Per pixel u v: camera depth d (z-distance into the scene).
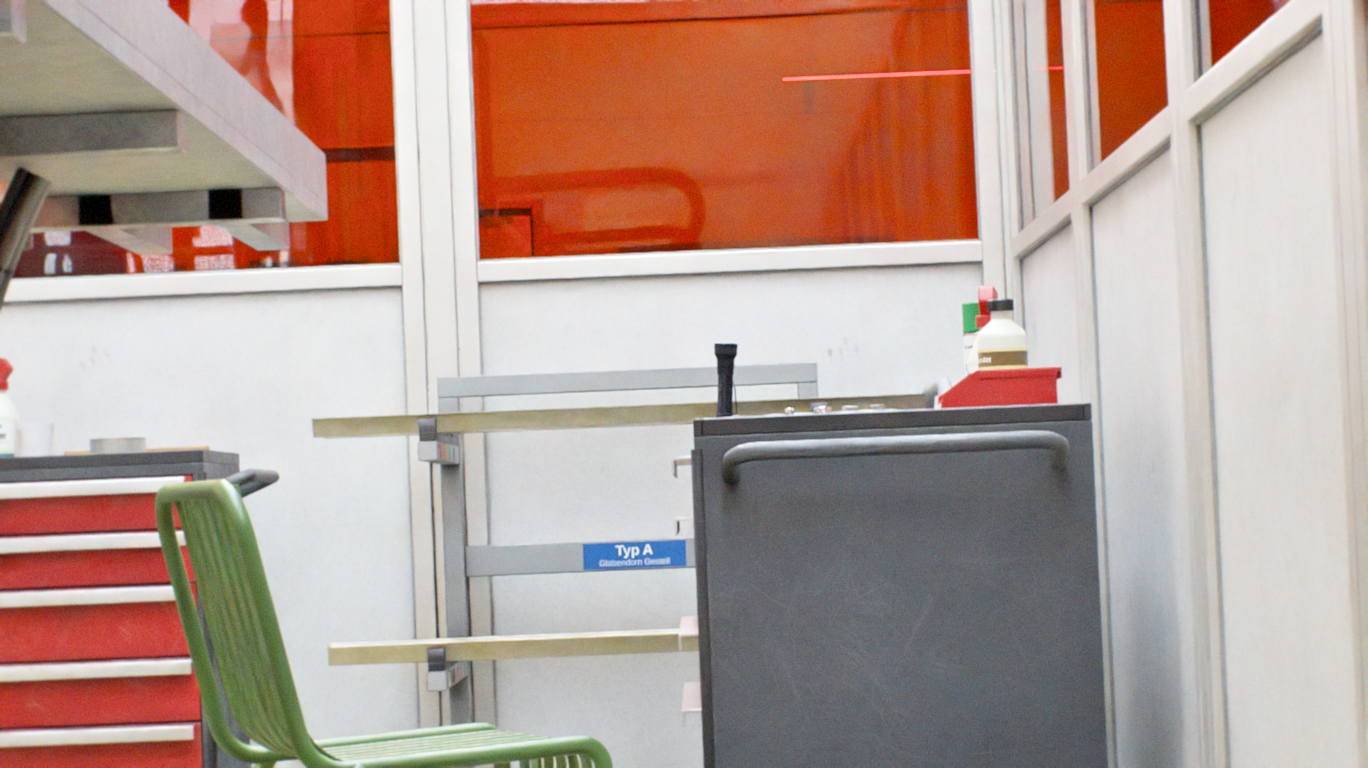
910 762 4.713
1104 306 5.435
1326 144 3.497
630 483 6.805
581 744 4.591
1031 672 4.716
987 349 5.089
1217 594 4.326
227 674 4.767
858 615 4.720
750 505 4.726
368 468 6.808
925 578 4.721
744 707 4.716
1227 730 4.315
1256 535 4.041
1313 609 3.682
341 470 6.808
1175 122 4.440
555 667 6.793
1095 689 4.715
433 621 6.779
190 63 3.018
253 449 6.810
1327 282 3.524
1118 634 5.428
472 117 6.825
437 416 6.159
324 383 6.814
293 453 6.809
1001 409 4.729
